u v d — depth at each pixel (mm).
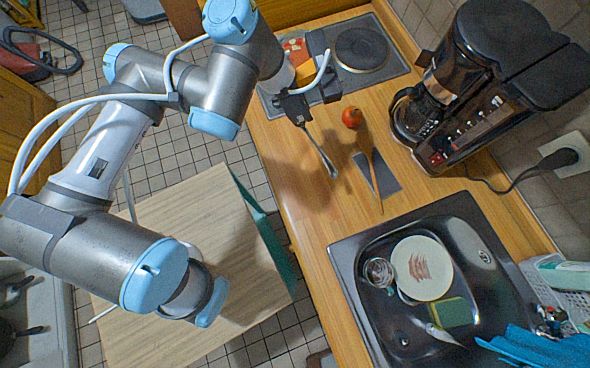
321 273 599
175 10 1705
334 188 665
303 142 708
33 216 229
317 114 736
